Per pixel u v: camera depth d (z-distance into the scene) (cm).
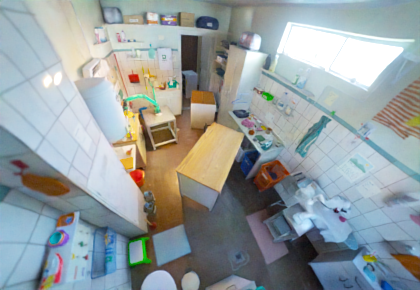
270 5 176.9
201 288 145.8
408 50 78.6
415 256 87.0
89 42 149.3
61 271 55.7
